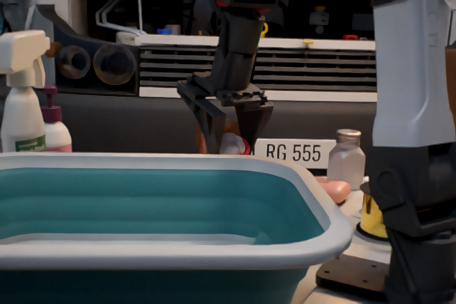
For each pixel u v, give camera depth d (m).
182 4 2.668
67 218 0.618
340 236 0.421
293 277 0.432
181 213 0.628
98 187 0.624
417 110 0.514
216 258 0.383
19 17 11.371
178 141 2.090
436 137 0.524
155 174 0.630
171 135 2.085
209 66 2.086
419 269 0.526
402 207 0.517
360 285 0.555
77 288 0.412
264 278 0.419
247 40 0.763
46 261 0.375
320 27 2.619
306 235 0.492
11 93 0.689
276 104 2.104
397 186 0.520
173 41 2.060
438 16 0.522
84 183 0.623
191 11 2.650
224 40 0.761
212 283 0.417
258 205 0.623
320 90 2.140
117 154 0.639
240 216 0.630
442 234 0.524
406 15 0.514
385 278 0.559
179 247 0.392
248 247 0.396
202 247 0.393
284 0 2.717
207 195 0.633
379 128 0.544
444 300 0.528
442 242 0.517
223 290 0.421
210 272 0.412
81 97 2.106
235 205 0.632
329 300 0.544
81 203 0.620
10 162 0.617
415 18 0.510
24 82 0.689
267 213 0.612
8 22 10.851
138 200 0.626
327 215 0.467
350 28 2.709
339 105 2.126
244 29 0.755
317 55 2.121
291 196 0.572
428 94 0.518
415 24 0.510
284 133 2.105
